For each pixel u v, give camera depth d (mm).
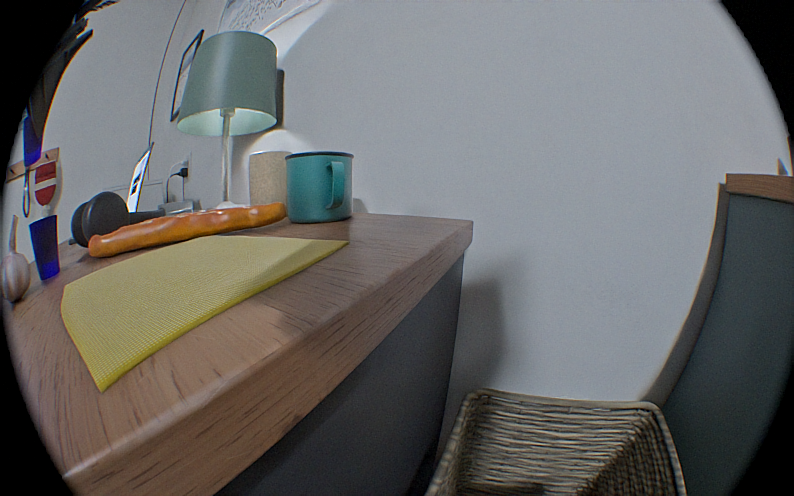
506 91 280
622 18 148
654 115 187
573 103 244
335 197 250
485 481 357
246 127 475
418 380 220
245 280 97
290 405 62
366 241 186
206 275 101
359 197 417
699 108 130
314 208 270
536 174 294
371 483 148
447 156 340
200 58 250
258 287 90
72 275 71
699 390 143
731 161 113
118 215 166
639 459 175
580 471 276
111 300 59
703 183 164
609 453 250
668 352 235
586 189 268
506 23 243
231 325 65
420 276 153
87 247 160
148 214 223
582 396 322
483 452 355
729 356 97
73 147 329
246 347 56
